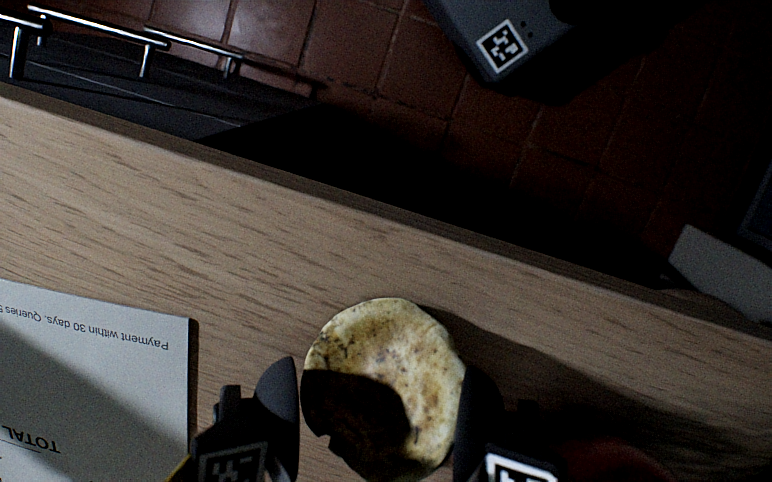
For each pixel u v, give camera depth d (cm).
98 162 16.4
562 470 9.9
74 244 17.4
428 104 87.0
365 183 92.0
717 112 84.1
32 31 26.9
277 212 16.6
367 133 89.1
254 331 18.0
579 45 82.5
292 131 58.4
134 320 18.0
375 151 90.0
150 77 46.4
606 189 89.6
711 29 79.9
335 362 16.6
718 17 79.2
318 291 17.4
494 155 89.0
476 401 13.1
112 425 19.7
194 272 17.4
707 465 19.0
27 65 33.3
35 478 21.2
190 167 16.3
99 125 16.5
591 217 91.3
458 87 85.8
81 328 18.3
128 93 34.6
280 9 83.6
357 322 16.9
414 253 16.7
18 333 18.6
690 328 17.0
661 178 88.3
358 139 89.6
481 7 67.1
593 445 15.2
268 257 17.1
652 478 13.4
